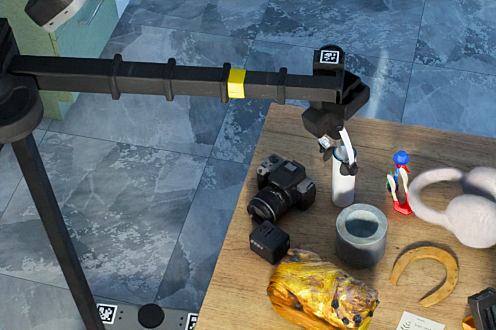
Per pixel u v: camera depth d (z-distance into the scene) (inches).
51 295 104.01
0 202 113.58
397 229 72.14
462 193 71.84
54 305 103.09
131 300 103.04
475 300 62.10
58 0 58.61
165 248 107.56
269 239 69.81
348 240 67.46
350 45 128.84
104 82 58.63
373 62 126.30
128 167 116.19
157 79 57.86
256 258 71.13
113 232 109.53
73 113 123.13
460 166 76.00
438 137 78.27
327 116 62.25
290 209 74.09
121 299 103.19
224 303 68.59
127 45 131.57
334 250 71.19
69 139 120.00
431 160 76.62
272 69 126.46
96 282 104.90
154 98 124.07
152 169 115.73
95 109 123.37
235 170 114.84
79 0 58.95
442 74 124.05
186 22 134.14
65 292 104.19
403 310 67.23
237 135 118.71
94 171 116.07
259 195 71.97
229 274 70.29
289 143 78.77
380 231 67.83
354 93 59.42
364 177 75.83
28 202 113.32
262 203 71.33
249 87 57.45
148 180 114.58
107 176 115.40
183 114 121.76
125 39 132.47
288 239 70.11
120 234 109.27
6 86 57.98
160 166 115.99
